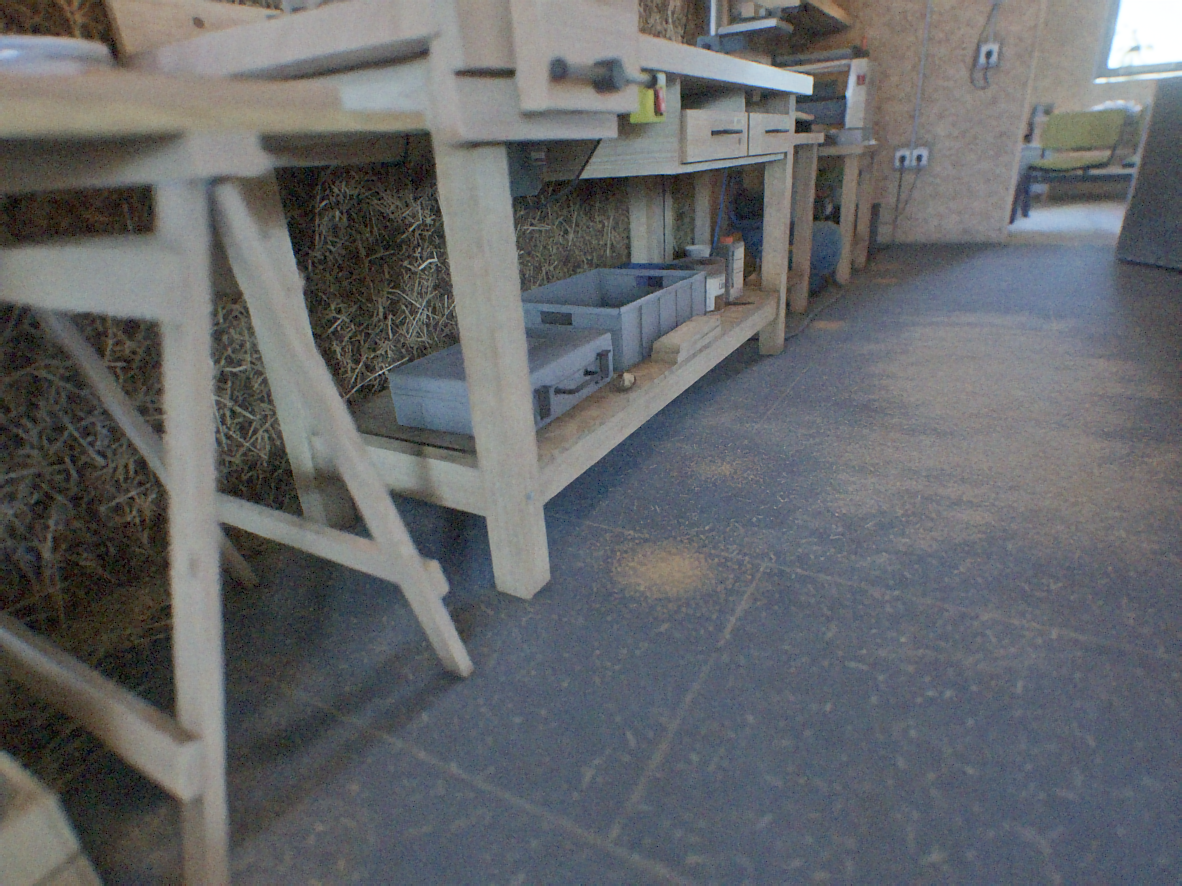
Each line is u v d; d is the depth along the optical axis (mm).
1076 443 1573
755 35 2503
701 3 2926
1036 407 1789
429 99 875
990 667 937
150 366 1146
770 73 1771
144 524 1173
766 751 832
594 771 821
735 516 1365
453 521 1422
